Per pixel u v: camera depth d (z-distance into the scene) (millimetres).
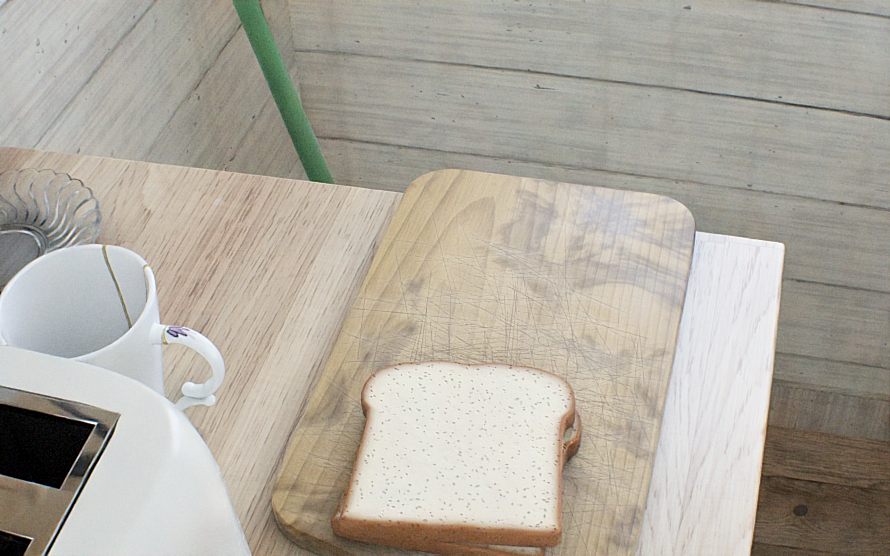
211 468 481
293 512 651
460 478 633
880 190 1586
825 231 1652
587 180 1694
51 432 479
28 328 685
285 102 1246
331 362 730
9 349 499
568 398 669
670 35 1517
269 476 692
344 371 724
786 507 1781
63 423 473
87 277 696
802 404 1850
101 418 469
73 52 1112
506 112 1653
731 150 1606
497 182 846
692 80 1551
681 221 811
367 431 658
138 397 478
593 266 782
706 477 681
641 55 1546
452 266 787
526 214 821
